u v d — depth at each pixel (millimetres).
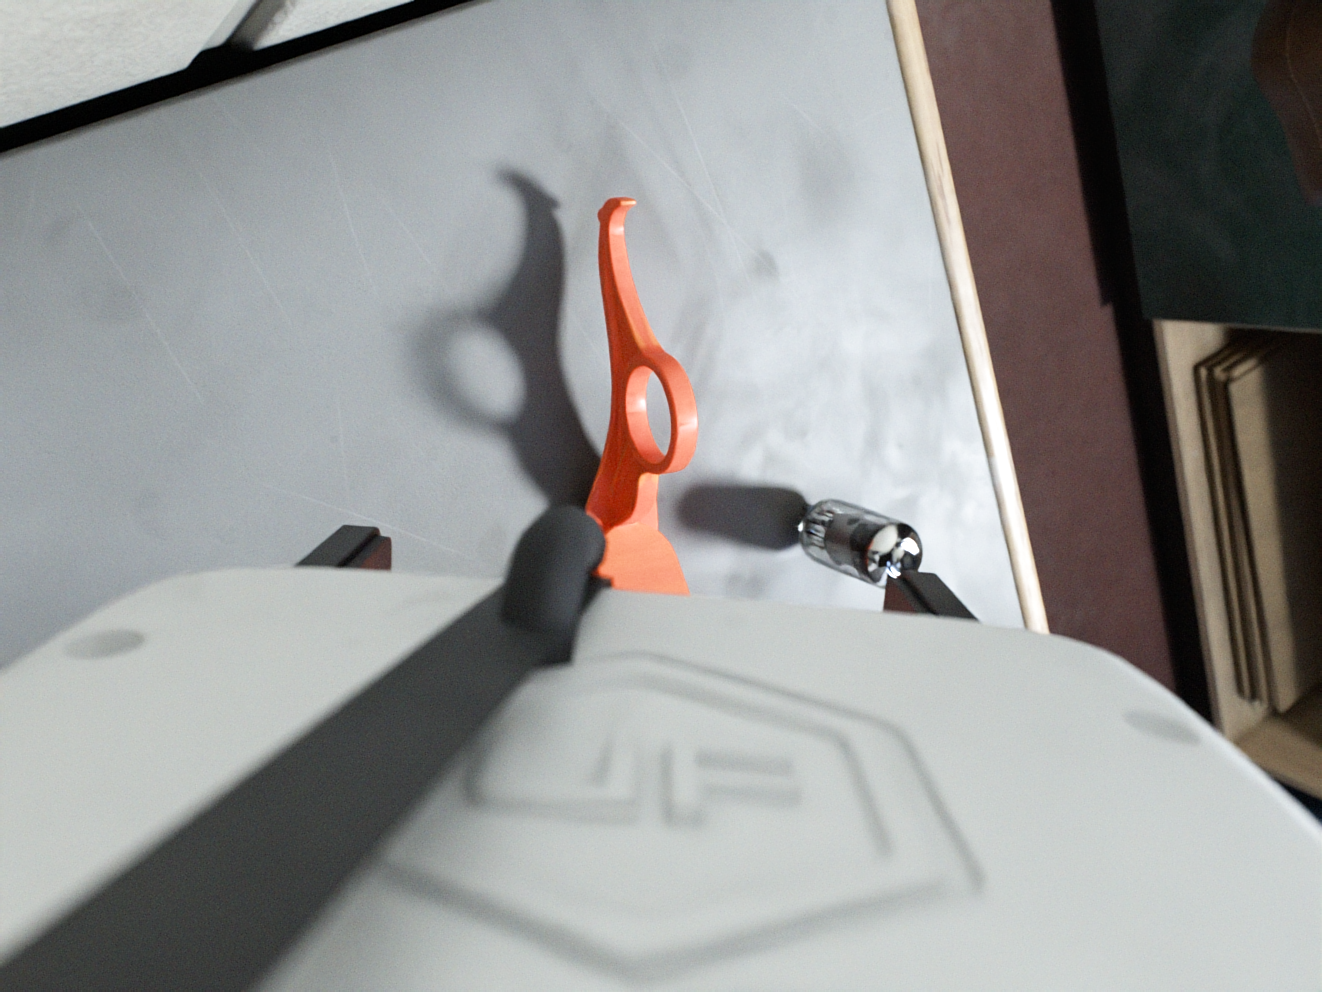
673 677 83
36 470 253
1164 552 1868
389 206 278
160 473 266
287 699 75
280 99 261
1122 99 1471
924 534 385
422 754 56
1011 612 413
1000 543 403
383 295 282
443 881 54
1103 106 1573
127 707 73
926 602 157
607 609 99
